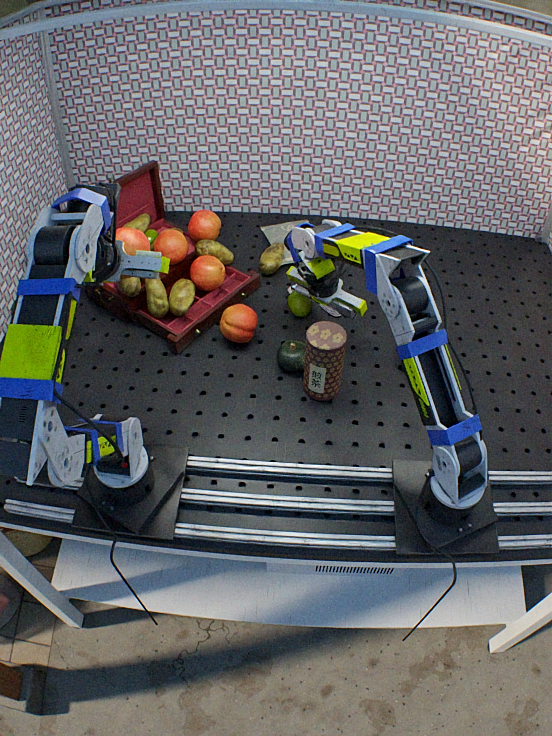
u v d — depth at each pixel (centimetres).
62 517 89.0
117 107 130.6
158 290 115.6
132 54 118.5
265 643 160.9
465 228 153.6
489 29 63.7
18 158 116.5
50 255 56.7
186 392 110.8
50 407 53.3
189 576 152.6
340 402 109.6
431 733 138.6
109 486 84.5
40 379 52.8
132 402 108.9
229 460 97.9
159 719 142.0
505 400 110.1
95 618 163.8
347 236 91.1
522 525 90.6
